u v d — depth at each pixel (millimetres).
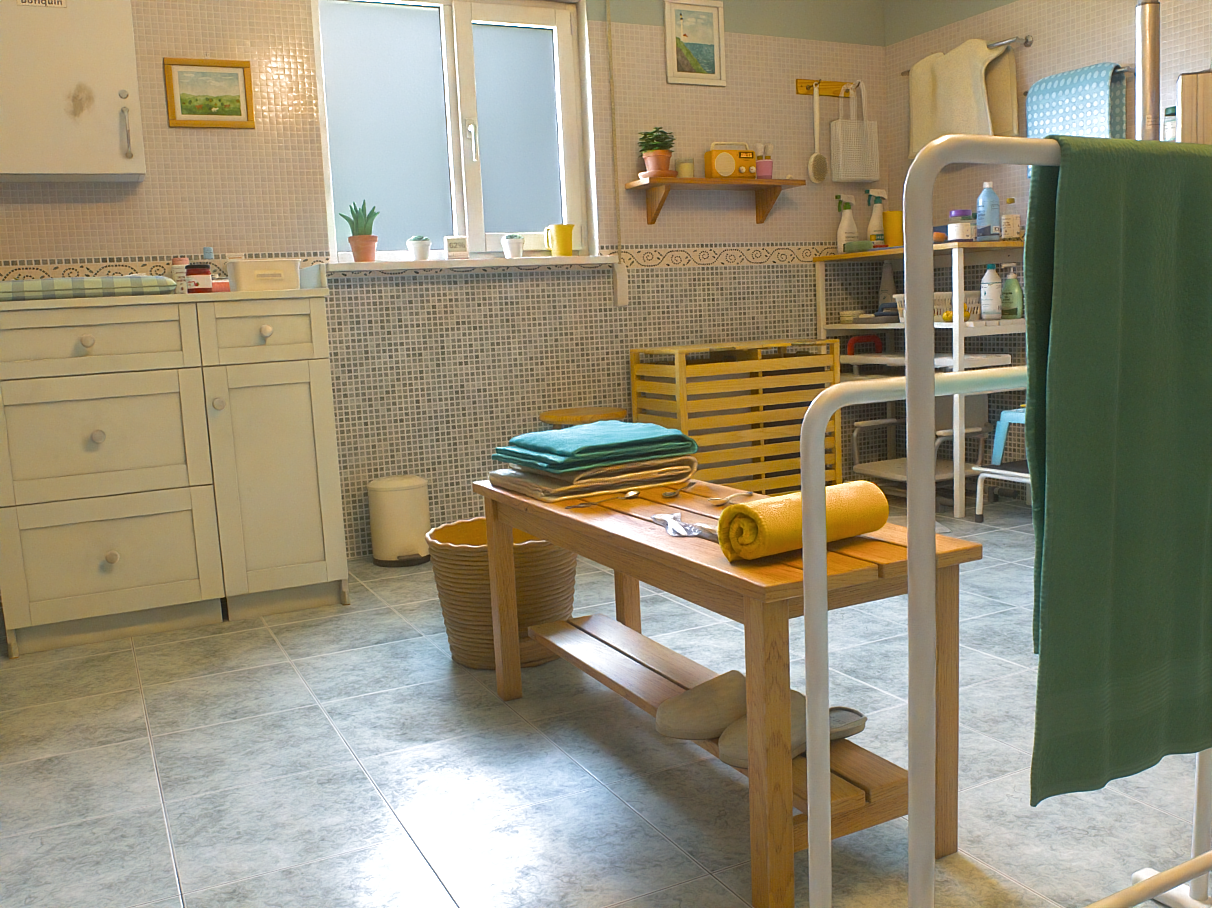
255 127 3371
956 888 1423
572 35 3911
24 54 2905
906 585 1429
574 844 1602
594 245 3986
